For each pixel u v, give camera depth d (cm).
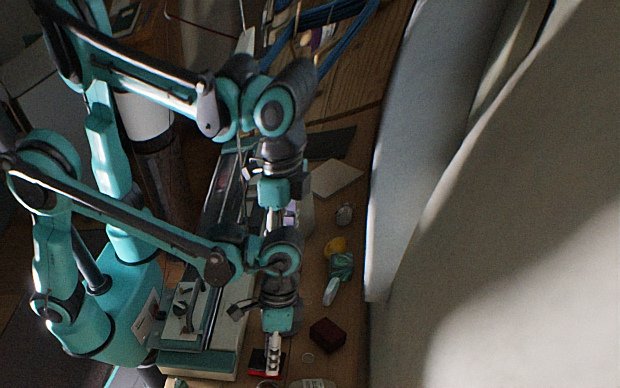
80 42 66.8
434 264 50.7
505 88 49.4
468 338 38.0
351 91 147.5
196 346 97.3
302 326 102.3
